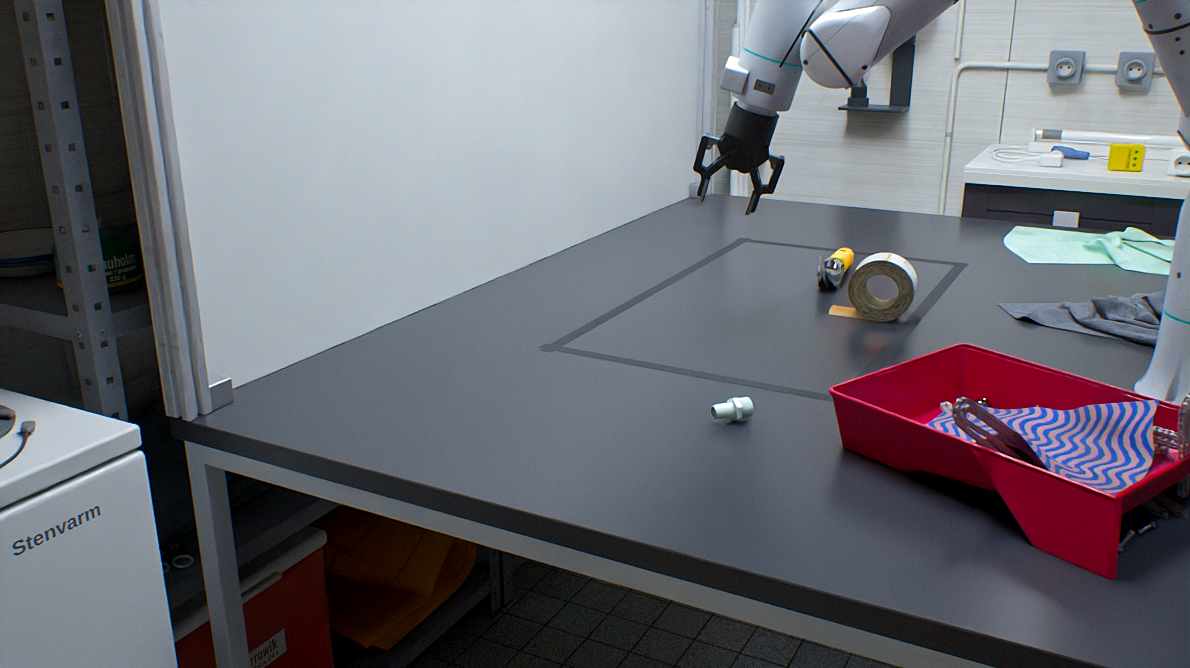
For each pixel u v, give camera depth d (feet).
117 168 5.984
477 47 6.160
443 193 6.081
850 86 4.629
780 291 6.387
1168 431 3.806
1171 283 4.555
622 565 3.624
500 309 6.062
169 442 5.918
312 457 4.195
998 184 8.528
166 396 4.547
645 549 3.514
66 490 3.765
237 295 4.817
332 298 5.383
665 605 7.767
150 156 4.156
